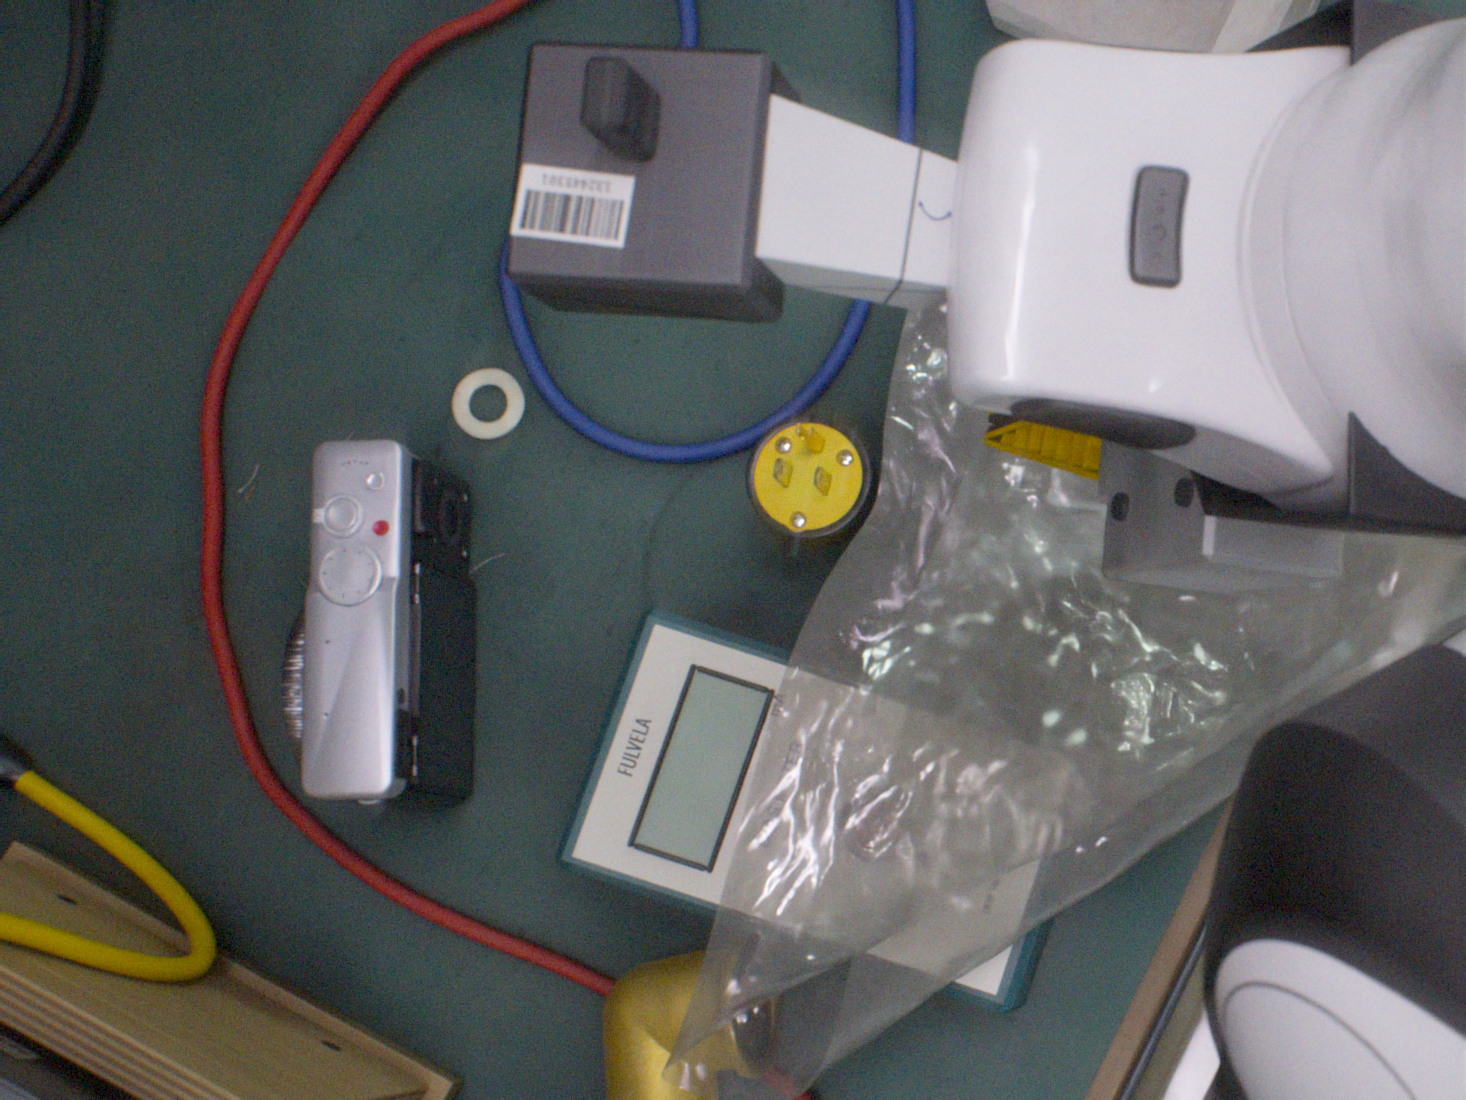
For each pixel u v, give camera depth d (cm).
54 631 76.4
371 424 77.2
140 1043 61.5
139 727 75.9
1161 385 39.8
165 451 77.2
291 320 77.7
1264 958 32.1
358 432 77.1
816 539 72.2
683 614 76.2
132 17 79.2
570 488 76.8
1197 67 40.4
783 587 76.2
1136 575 49.5
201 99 78.8
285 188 78.3
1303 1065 32.0
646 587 76.3
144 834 75.5
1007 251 39.4
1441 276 35.1
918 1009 74.4
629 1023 71.1
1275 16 72.4
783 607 76.2
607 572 76.4
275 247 77.8
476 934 74.3
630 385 77.2
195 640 76.3
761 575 76.3
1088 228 39.7
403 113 78.6
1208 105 40.4
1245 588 50.5
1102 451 52.3
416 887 75.1
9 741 75.5
